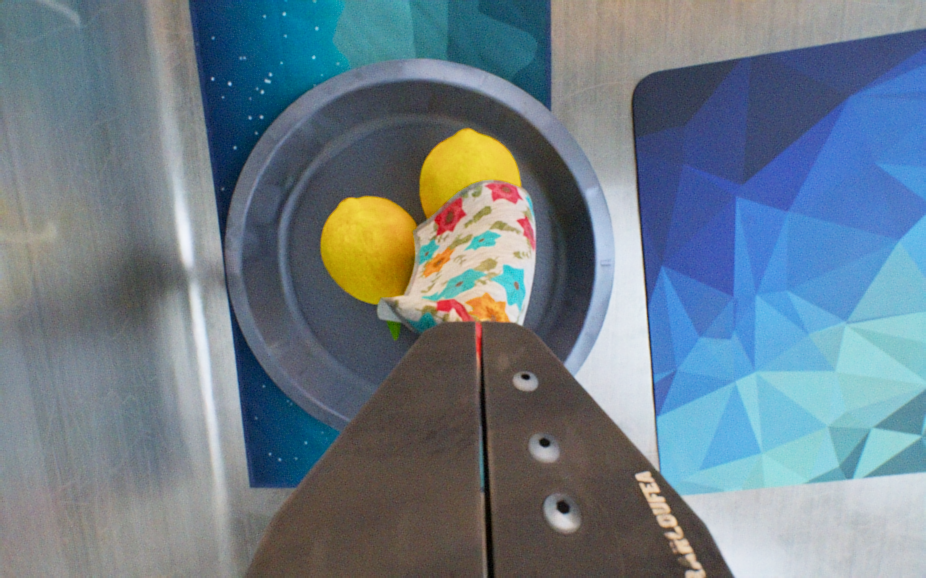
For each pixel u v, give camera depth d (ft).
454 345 0.319
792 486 0.963
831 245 0.871
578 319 0.838
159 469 0.842
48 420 0.629
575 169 0.776
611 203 0.885
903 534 0.969
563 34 0.839
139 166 0.814
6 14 0.588
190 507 0.928
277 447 1.004
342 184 0.897
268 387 0.981
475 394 0.266
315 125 0.811
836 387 0.916
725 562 0.170
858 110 0.829
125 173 0.781
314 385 0.894
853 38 0.816
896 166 0.842
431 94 0.800
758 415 0.933
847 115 0.831
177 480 0.891
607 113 0.858
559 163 0.791
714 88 0.835
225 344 0.973
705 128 0.847
